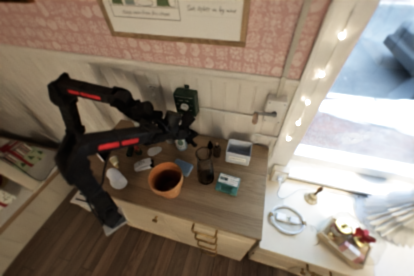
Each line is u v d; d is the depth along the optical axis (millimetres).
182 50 730
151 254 1399
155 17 652
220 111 891
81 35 807
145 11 646
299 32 550
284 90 736
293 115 796
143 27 691
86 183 521
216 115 945
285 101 717
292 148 952
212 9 585
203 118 988
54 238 1493
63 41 859
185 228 966
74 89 671
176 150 986
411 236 835
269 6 547
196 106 873
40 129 1698
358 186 1068
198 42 671
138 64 815
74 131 476
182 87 868
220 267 1334
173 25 656
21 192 1455
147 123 645
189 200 799
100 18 723
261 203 782
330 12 504
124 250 1421
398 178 1070
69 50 890
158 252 1406
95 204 588
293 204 1047
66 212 1630
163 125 655
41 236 1506
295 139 899
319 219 990
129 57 824
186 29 654
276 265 1227
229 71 735
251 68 708
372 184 1075
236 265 1340
